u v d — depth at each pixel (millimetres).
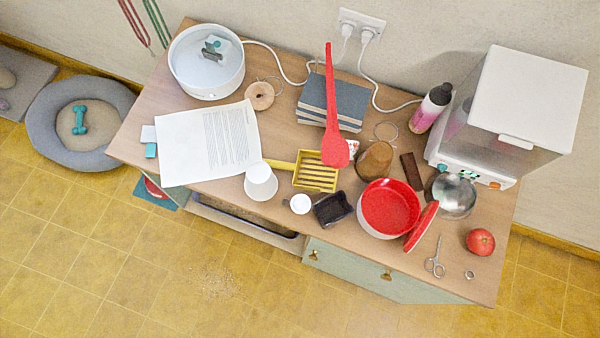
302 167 1069
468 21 878
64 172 1905
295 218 1023
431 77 1084
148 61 1685
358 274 1391
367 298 1719
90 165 1811
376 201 1033
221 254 1778
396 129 1107
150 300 1714
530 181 1386
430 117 1000
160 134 1082
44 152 1835
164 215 1837
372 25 979
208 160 1075
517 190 1050
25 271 1756
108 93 1906
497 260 991
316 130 1106
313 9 1020
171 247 1788
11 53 2085
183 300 1714
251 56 1185
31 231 1812
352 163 1074
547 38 849
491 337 1674
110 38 1631
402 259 990
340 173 1064
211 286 1732
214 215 1788
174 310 1701
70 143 1904
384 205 1030
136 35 1392
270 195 1031
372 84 1155
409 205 1025
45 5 1597
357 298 1718
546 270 1764
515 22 840
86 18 1557
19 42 2056
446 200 1035
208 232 1811
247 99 1110
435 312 1703
